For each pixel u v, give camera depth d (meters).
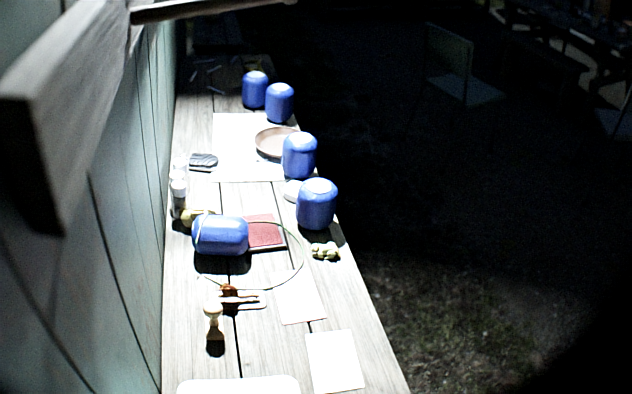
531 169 2.141
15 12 0.184
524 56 4.064
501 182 2.073
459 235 1.706
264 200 0.900
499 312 1.173
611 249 1.277
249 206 0.878
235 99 1.391
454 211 1.895
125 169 0.447
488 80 3.510
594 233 1.440
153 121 0.749
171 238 0.760
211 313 0.517
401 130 2.764
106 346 0.244
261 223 0.806
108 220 0.334
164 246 0.754
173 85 1.313
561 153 2.243
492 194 1.980
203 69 1.619
